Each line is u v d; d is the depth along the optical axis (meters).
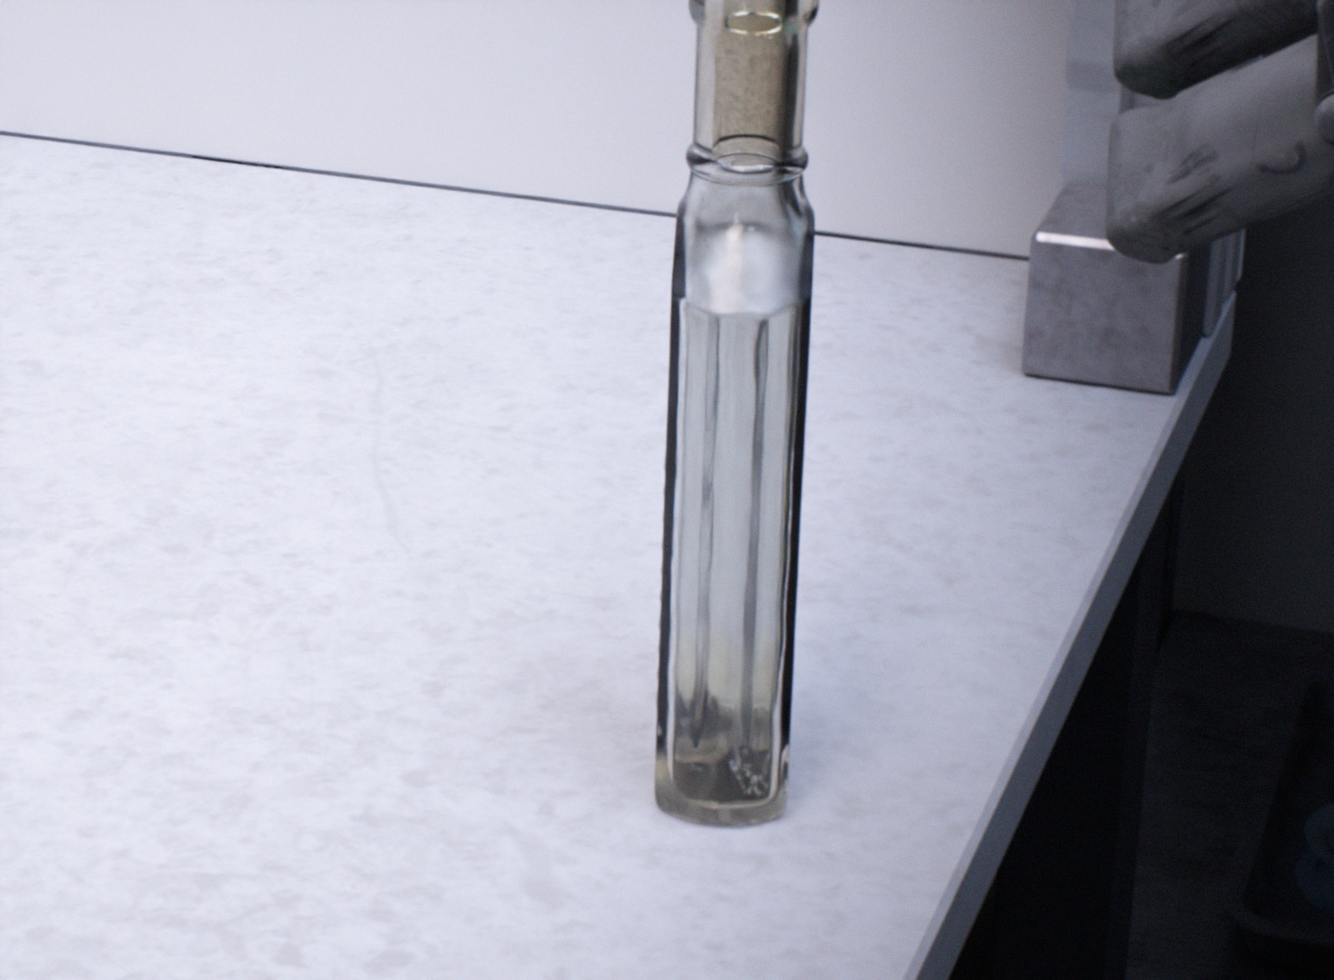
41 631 0.721
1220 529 1.757
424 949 0.604
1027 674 0.692
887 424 0.808
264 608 0.728
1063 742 0.903
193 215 0.951
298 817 0.647
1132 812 0.917
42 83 1.009
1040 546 0.746
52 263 0.920
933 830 0.637
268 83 0.978
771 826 0.640
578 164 0.948
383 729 0.678
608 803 0.649
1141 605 0.881
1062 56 0.882
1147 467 0.783
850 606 0.722
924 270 0.899
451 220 0.943
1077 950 0.923
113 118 1.003
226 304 0.889
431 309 0.882
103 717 0.685
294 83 0.975
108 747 0.674
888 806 0.645
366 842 0.638
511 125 0.952
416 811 0.648
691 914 0.612
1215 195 0.479
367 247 0.925
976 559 0.741
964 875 0.625
